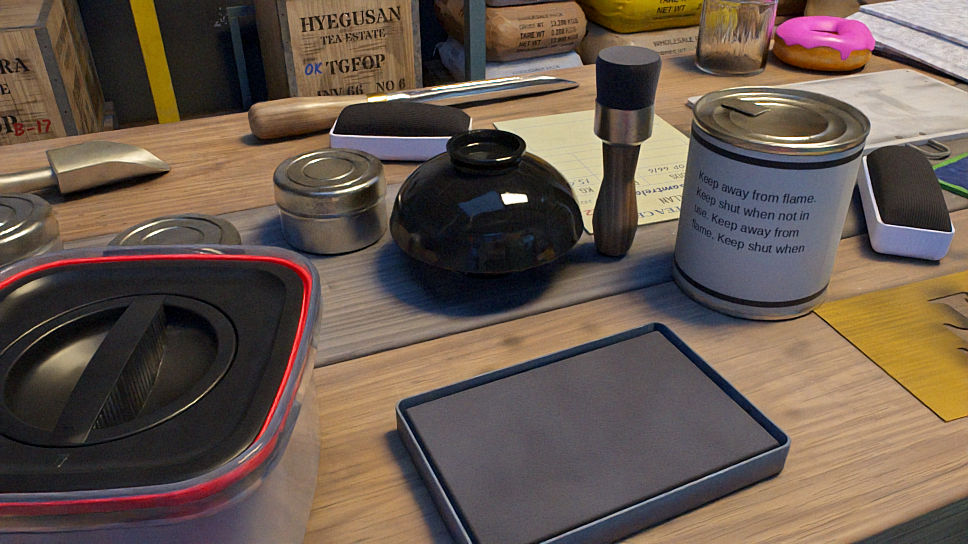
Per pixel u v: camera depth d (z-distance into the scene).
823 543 0.315
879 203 0.506
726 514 0.328
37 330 0.294
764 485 0.341
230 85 2.891
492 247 0.428
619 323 0.441
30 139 1.889
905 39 0.835
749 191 0.405
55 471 0.233
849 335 0.429
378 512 0.329
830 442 0.362
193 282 0.321
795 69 0.812
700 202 0.431
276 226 0.536
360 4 2.291
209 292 0.315
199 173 0.607
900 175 0.508
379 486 0.341
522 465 0.330
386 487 0.340
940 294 0.462
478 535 0.300
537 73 0.804
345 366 0.410
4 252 0.433
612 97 0.436
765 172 0.396
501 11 2.432
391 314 0.449
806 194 0.399
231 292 0.315
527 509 0.311
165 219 0.449
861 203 0.561
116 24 2.648
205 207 0.559
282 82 2.407
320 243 0.497
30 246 0.444
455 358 0.415
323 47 2.307
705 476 0.327
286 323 0.292
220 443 0.242
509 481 0.323
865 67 0.817
